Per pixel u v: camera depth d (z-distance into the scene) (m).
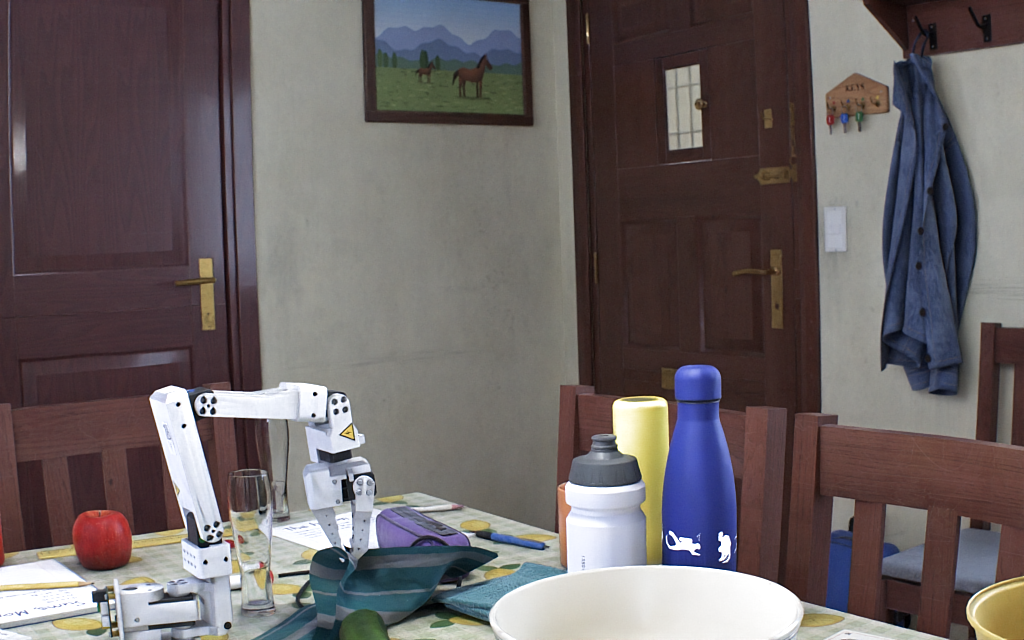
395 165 3.631
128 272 3.177
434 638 1.146
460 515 1.684
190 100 3.262
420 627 1.182
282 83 3.403
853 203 2.981
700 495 1.075
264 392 1.134
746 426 1.447
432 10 3.671
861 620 1.134
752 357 3.321
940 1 2.684
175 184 3.252
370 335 3.601
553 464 4.018
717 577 0.992
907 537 2.896
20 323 3.005
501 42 3.825
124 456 1.836
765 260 3.255
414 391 3.697
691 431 1.086
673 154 3.534
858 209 2.969
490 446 3.868
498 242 3.860
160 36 3.201
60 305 3.068
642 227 3.684
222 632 1.085
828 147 3.035
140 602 1.054
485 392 3.850
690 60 3.443
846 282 3.019
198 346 3.304
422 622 1.198
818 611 1.173
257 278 3.381
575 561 1.076
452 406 3.779
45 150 3.028
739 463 1.470
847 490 1.324
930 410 2.821
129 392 3.190
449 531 1.352
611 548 1.060
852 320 3.010
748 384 3.340
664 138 3.561
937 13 2.695
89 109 3.094
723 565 1.082
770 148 3.209
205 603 1.097
